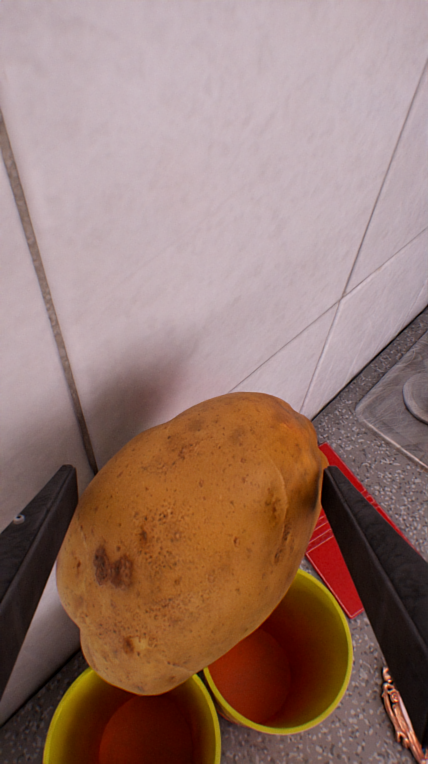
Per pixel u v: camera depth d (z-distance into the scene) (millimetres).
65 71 101
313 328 327
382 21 175
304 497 157
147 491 152
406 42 196
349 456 475
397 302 473
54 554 140
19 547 121
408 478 465
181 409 245
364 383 530
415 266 439
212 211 167
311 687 302
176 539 145
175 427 166
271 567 153
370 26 172
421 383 523
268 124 162
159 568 146
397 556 121
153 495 151
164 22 112
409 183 298
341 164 217
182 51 120
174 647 150
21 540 123
